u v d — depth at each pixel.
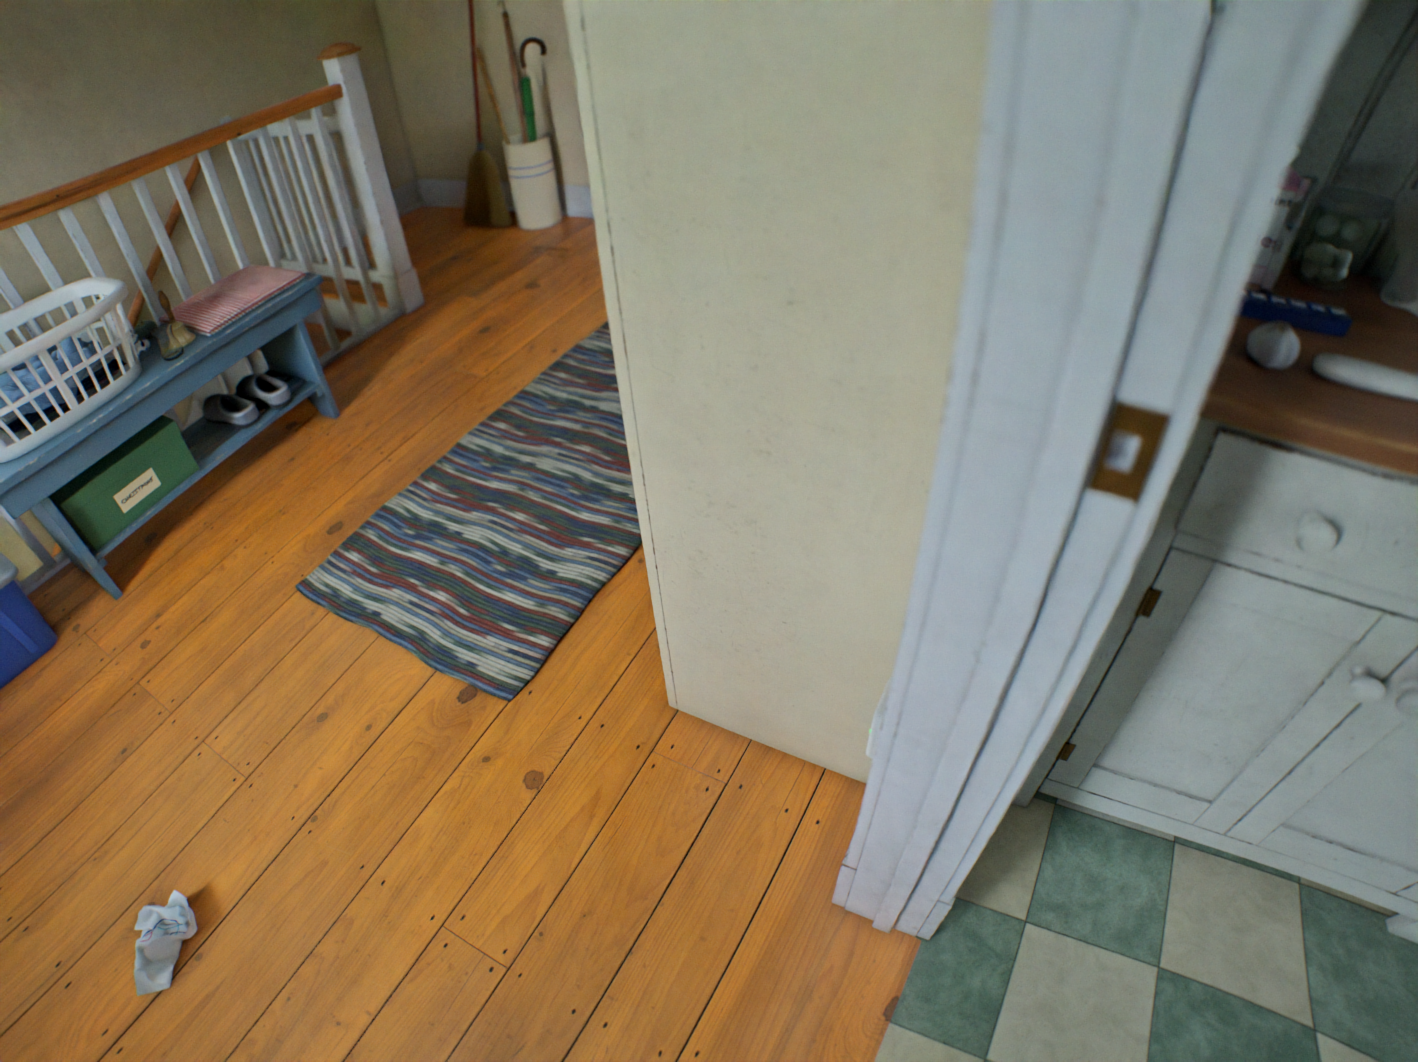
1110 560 0.472
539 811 1.253
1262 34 0.258
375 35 3.232
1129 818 1.068
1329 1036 0.852
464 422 2.178
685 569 1.104
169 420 1.769
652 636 1.537
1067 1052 0.880
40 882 1.135
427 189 3.802
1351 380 0.588
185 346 1.762
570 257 3.067
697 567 1.087
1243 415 0.595
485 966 1.046
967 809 0.744
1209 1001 0.900
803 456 0.858
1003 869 1.106
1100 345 0.378
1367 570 0.629
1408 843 0.824
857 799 1.232
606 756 1.332
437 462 2.024
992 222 0.381
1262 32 0.258
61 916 1.088
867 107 0.574
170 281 2.753
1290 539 0.657
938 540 0.545
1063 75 0.310
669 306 0.813
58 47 2.121
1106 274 0.352
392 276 2.694
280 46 2.821
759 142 0.641
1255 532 0.675
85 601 1.704
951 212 0.599
